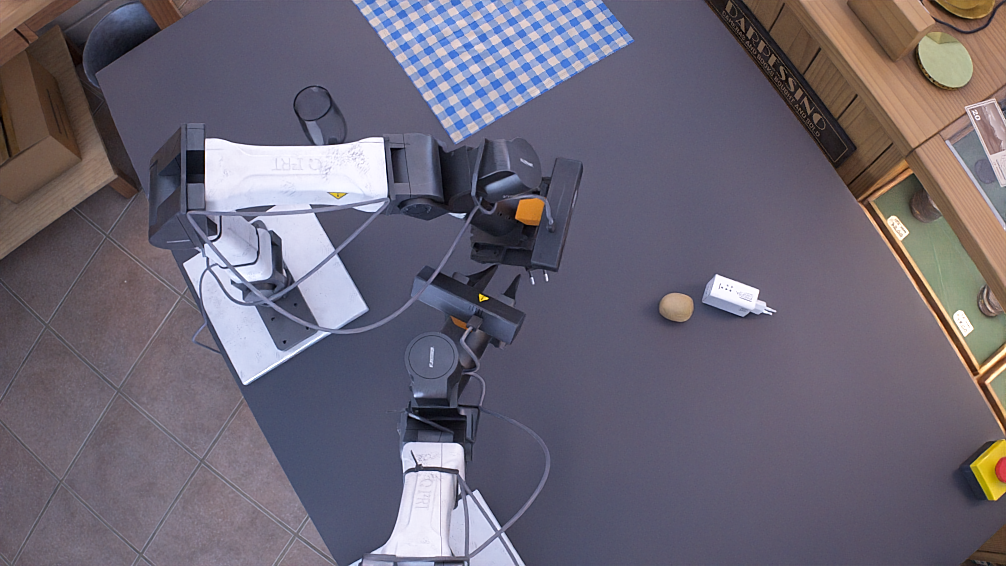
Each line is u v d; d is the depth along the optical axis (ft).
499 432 3.657
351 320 3.770
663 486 3.591
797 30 3.902
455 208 2.811
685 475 3.601
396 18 4.157
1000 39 3.602
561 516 3.566
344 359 3.741
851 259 3.828
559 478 3.606
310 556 5.945
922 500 3.545
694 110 4.017
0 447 6.134
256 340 3.721
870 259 3.827
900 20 3.332
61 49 6.445
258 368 3.690
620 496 3.583
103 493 6.052
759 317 3.766
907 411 3.648
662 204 3.901
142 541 5.963
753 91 4.042
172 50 4.147
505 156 2.613
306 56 4.116
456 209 2.818
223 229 2.754
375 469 3.622
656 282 3.811
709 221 3.879
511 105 4.027
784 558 3.501
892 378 3.687
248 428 6.179
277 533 5.987
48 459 6.114
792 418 3.652
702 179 3.929
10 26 3.938
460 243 3.865
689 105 4.023
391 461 3.631
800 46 3.962
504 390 3.701
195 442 6.153
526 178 2.680
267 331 3.730
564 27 4.131
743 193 3.911
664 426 3.654
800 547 3.511
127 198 6.625
